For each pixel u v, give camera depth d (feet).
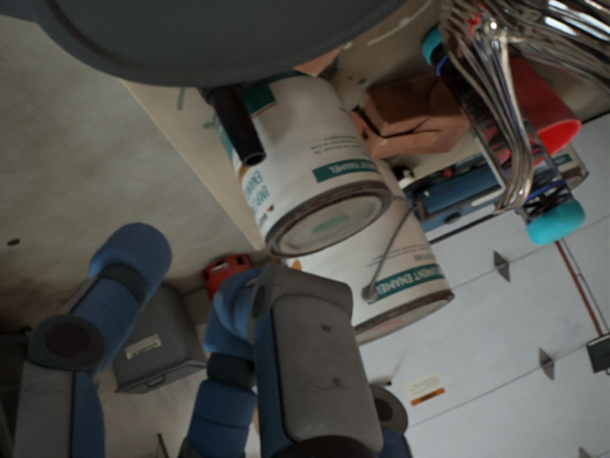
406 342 9.754
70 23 0.177
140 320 9.574
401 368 9.688
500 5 0.910
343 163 1.267
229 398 0.597
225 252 9.635
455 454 9.155
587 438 8.584
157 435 10.726
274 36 0.223
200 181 6.921
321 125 1.296
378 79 1.565
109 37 0.191
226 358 0.608
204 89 1.255
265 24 0.214
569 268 7.845
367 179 1.272
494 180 6.441
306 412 0.318
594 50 0.833
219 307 0.601
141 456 10.738
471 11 0.981
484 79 0.996
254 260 10.610
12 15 0.280
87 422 0.433
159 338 9.395
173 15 0.192
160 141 5.760
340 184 1.247
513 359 9.211
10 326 9.117
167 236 8.126
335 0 0.212
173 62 0.218
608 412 8.565
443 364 9.515
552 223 1.204
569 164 1.828
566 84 2.008
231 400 0.598
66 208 6.311
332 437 0.309
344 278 1.822
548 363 8.926
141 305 0.591
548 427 8.816
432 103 1.556
